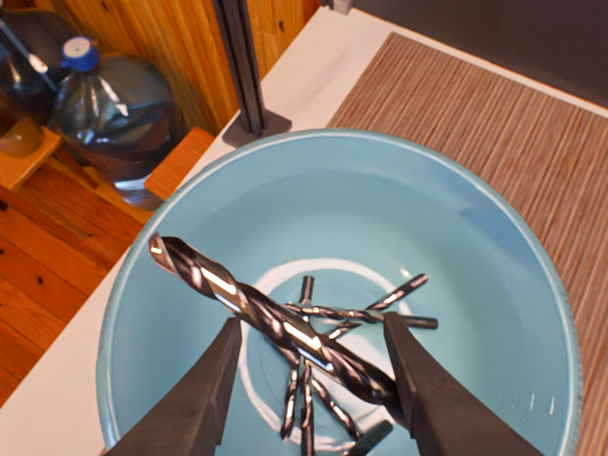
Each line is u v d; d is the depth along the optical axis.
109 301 0.294
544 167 0.473
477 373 0.356
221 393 0.116
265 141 0.336
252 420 0.375
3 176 0.968
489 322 0.347
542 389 0.279
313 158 0.353
